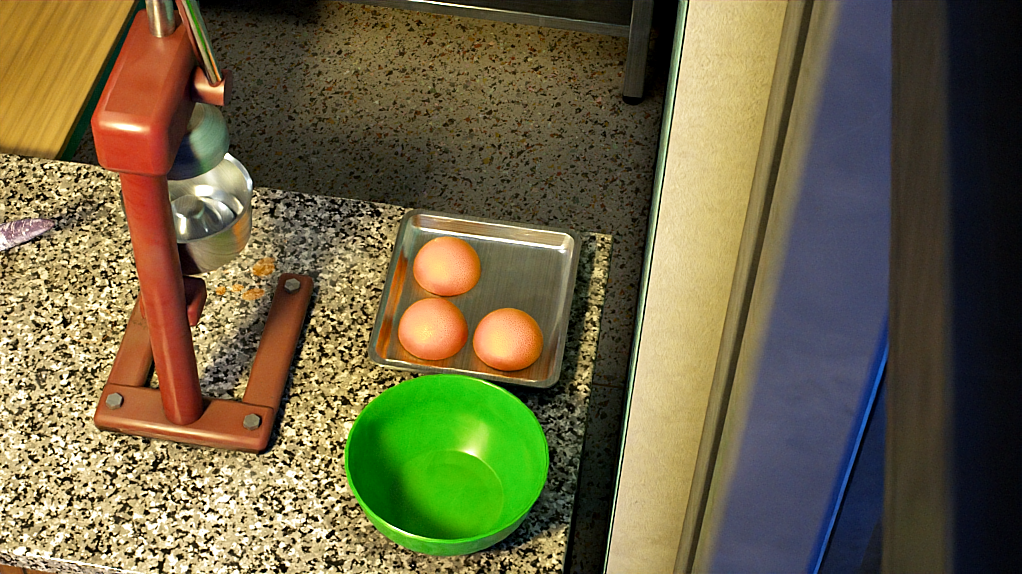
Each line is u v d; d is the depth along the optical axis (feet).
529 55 12.058
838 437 4.022
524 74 11.937
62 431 6.192
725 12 3.833
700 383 4.821
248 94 11.737
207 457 6.144
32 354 6.403
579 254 6.683
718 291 4.525
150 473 6.093
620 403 10.219
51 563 5.877
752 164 4.167
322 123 11.584
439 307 6.435
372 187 11.235
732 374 4.243
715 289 4.521
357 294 6.632
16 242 6.384
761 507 4.270
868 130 3.294
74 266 6.675
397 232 6.725
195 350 6.440
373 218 6.876
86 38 7.729
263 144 11.447
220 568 5.863
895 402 1.556
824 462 4.101
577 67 11.998
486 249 6.780
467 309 6.590
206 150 5.516
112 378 6.258
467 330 6.490
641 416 4.973
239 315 6.550
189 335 5.833
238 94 11.734
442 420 6.147
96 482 6.062
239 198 6.001
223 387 6.338
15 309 6.534
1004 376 1.324
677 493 5.232
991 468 1.270
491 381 6.300
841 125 3.293
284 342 6.385
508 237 6.793
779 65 3.760
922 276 1.492
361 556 5.912
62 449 6.143
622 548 5.502
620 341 10.508
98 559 5.867
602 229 11.069
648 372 4.819
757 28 3.853
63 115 7.422
